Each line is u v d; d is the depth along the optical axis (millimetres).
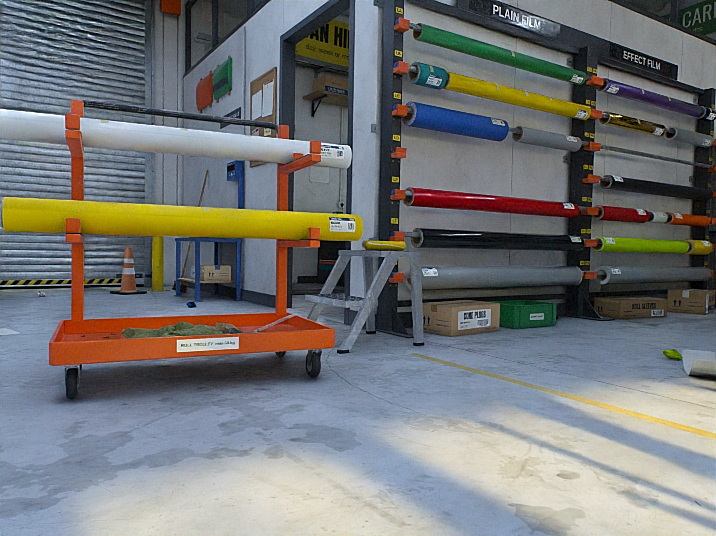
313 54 7590
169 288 6296
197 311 4127
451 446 1380
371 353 2588
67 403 1696
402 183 3407
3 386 1886
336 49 7783
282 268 2434
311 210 7684
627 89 4298
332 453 1317
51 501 1054
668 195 4729
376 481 1163
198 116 2372
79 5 6011
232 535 938
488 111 3780
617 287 4674
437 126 3294
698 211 5211
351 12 3488
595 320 4048
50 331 3073
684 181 5178
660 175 4958
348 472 1207
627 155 4675
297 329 2384
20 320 3489
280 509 1032
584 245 4141
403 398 1815
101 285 6218
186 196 6595
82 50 6042
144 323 2268
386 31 3229
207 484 1135
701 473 1250
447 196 3342
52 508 1026
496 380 2096
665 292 4967
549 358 2555
